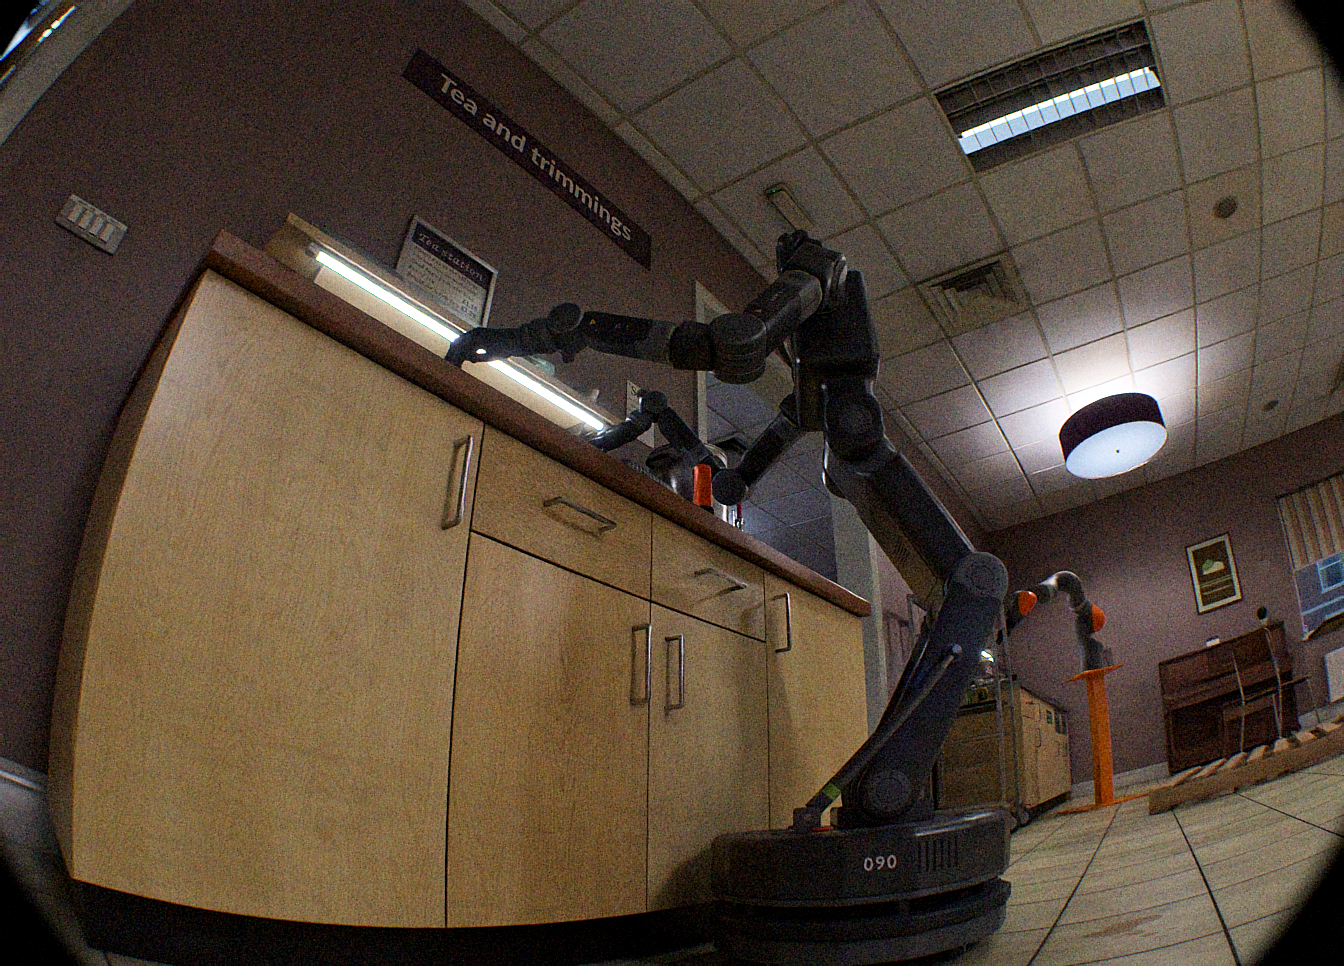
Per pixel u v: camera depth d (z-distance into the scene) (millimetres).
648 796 1125
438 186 1992
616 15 2422
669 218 3163
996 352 4362
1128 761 5199
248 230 1409
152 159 1190
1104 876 1188
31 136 887
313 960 623
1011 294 3856
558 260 2388
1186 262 3376
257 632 691
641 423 1909
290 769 664
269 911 562
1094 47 2319
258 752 639
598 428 1990
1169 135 2596
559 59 2617
